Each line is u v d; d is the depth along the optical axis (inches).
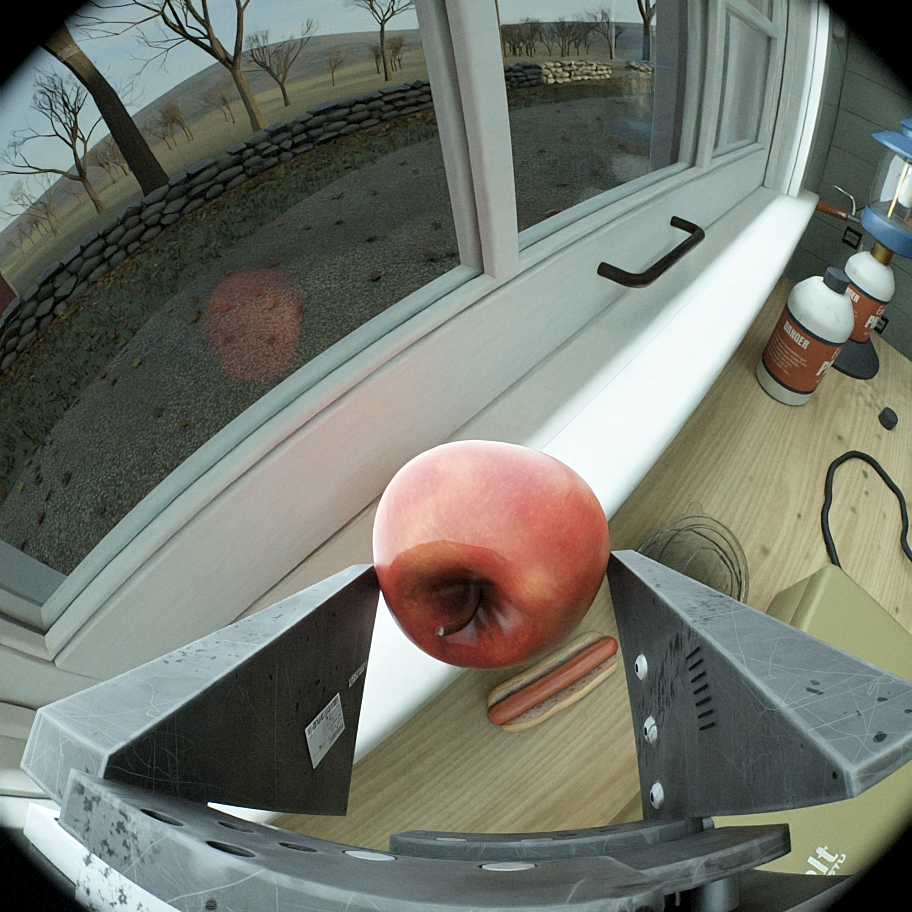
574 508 3.81
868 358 17.25
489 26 3.58
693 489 16.12
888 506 13.14
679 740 2.07
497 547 3.50
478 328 7.64
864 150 28.15
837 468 15.03
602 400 9.24
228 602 6.97
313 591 3.61
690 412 9.01
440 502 3.80
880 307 14.73
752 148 13.33
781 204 15.48
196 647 2.20
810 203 15.85
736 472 16.15
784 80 10.71
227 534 6.07
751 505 15.13
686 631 2.20
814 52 8.03
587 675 12.14
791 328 14.88
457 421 9.07
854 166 31.63
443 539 3.63
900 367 17.57
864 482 14.22
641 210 9.29
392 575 3.92
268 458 6.02
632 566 3.61
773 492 15.21
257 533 6.59
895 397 16.40
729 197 13.86
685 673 2.15
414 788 11.30
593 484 8.07
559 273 8.39
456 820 10.45
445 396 8.21
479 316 7.45
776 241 12.97
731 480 15.98
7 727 2.99
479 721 12.50
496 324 7.96
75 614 4.50
